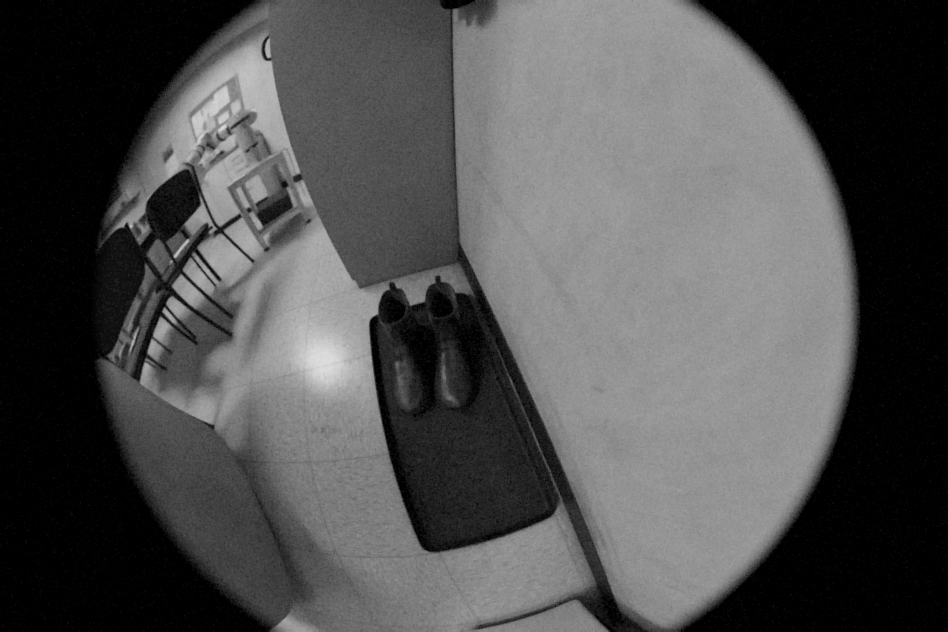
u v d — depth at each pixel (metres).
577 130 0.140
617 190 0.134
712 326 0.086
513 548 0.313
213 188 0.963
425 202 0.600
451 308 0.623
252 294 0.773
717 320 0.081
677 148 0.070
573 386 0.284
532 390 0.453
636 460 0.164
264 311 0.711
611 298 0.181
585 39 0.063
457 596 0.211
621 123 0.097
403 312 0.624
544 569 0.261
